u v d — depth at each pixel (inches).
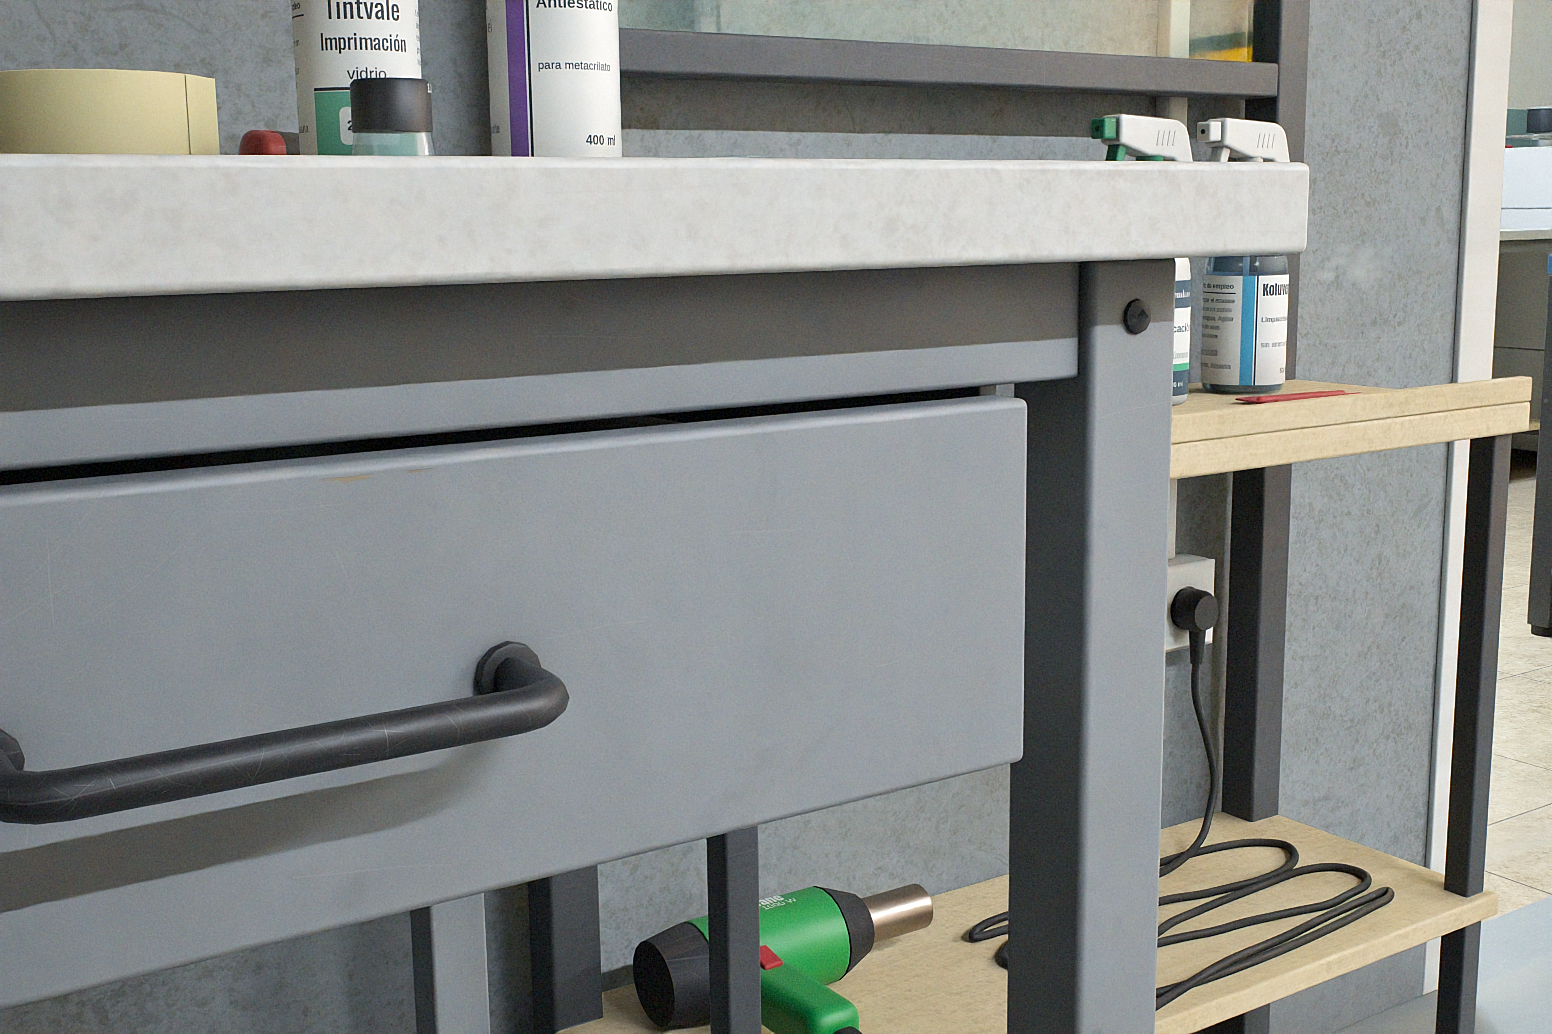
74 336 15.43
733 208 17.48
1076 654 22.98
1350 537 69.28
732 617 19.21
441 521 17.10
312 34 31.46
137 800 14.29
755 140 51.16
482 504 17.32
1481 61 69.28
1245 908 56.76
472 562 17.35
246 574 16.08
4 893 15.26
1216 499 64.54
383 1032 48.39
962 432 20.70
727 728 19.38
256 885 16.55
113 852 15.75
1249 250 21.82
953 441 20.64
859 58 49.99
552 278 16.52
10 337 15.13
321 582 16.50
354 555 16.64
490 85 33.94
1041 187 19.73
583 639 18.19
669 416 28.50
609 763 18.57
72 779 14.03
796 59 48.80
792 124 51.80
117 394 15.70
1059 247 20.01
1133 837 23.83
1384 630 71.36
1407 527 71.27
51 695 15.25
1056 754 23.53
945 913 56.67
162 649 15.74
